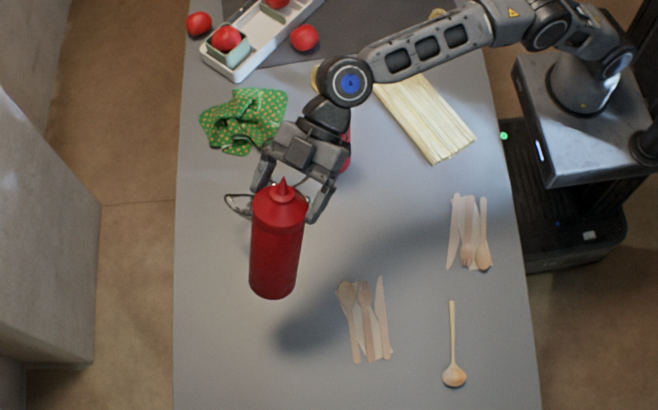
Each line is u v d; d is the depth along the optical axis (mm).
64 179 1738
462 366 1119
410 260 1201
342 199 1254
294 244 890
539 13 858
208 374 1128
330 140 838
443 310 1161
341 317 1163
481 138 1298
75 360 1801
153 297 1928
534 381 1101
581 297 1880
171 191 2067
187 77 1381
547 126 1247
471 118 1317
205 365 1135
